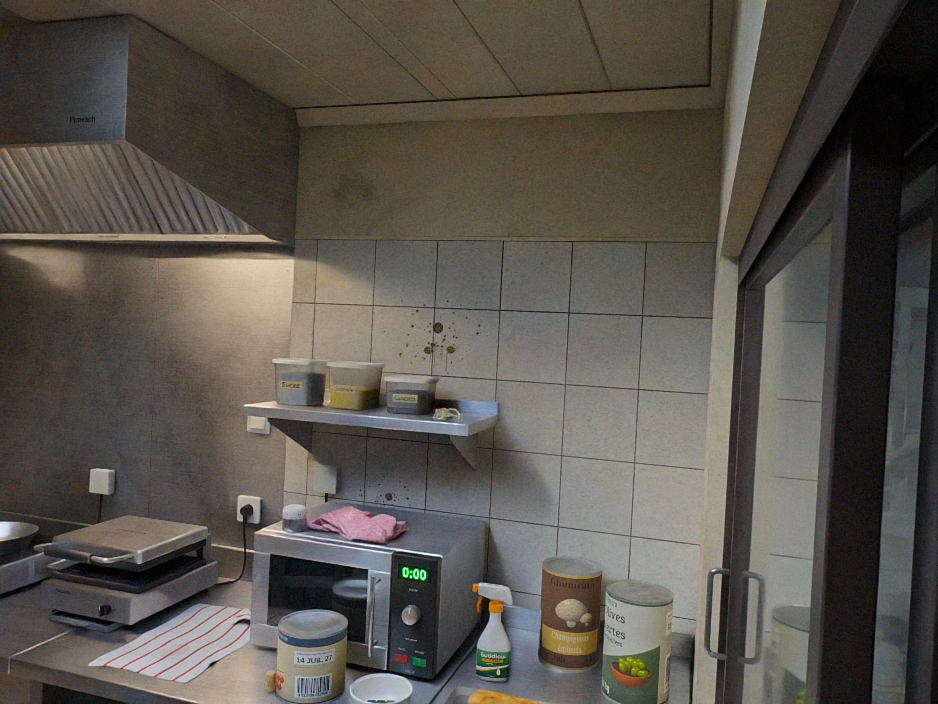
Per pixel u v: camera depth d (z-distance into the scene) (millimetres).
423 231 2173
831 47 334
